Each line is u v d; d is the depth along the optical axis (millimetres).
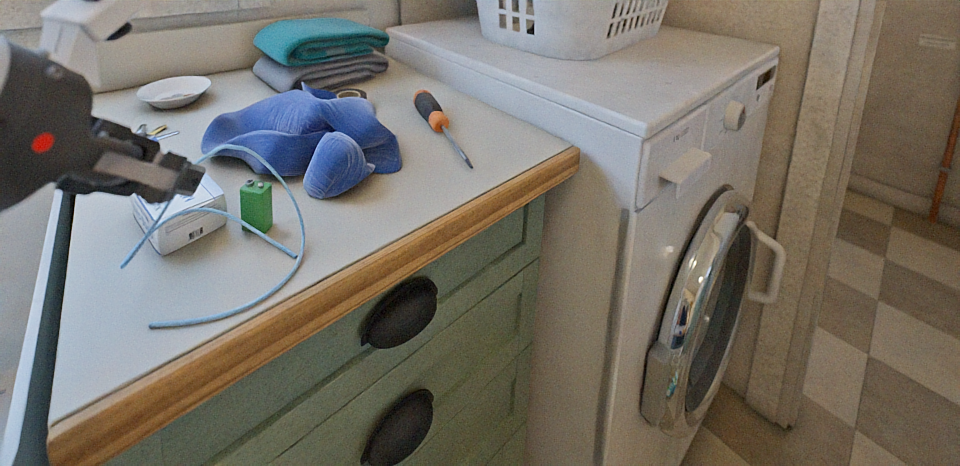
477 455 592
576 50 762
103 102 669
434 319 487
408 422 459
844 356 1195
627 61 777
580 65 744
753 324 1048
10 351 589
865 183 1970
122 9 228
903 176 1878
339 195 450
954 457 965
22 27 638
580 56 767
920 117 1825
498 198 462
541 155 545
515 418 647
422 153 542
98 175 205
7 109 170
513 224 577
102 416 244
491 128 618
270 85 741
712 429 1006
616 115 543
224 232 391
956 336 1267
